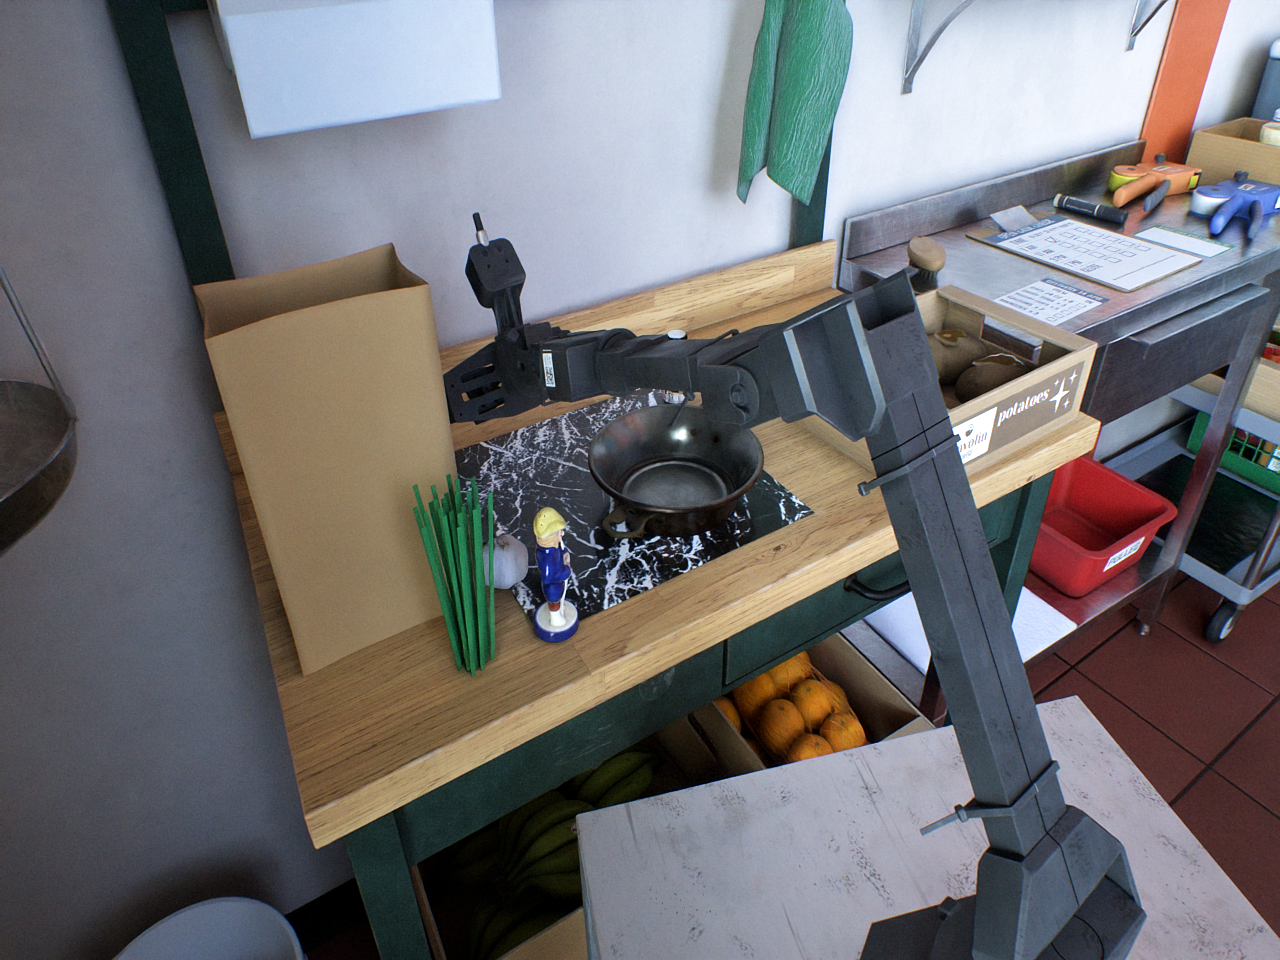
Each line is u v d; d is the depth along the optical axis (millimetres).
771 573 788
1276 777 1633
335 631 711
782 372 390
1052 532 1723
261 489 618
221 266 877
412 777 634
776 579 781
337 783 617
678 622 740
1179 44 1644
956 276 1313
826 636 942
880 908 569
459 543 609
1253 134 1748
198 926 1118
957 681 391
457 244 1046
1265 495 2103
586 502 891
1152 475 2192
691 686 846
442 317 1077
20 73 758
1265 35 1807
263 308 660
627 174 1130
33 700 1008
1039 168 1561
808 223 1287
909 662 1632
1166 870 582
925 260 1281
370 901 712
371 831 677
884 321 411
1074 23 1471
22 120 773
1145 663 1882
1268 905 1432
